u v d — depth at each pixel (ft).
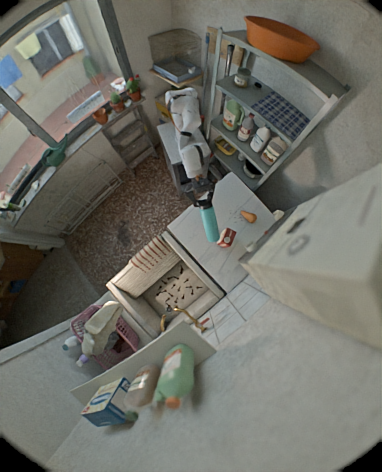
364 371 0.398
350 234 0.645
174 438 0.741
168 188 7.030
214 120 3.815
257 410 0.725
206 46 2.440
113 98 3.381
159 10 1.770
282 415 0.554
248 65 2.484
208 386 1.350
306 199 4.293
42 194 4.250
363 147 1.862
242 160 4.779
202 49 2.790
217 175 5.878
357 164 2.206
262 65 2.264
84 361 2.751
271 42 1.143
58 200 5.095
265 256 1.532
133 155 6.605
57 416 1.097
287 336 1.293
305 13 0.691
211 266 3.758
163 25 2.299
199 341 1.940
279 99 2.462
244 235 3.862
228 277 3.723
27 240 4.408
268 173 3.499
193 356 1.776
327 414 0.338
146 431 0.932
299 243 1.115
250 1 0.989
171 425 0.947
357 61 0.823
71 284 6.380
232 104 3.027
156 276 4.103
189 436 0.724
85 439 0.782
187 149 2.294
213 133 5.721
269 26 1.252
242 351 1.589
